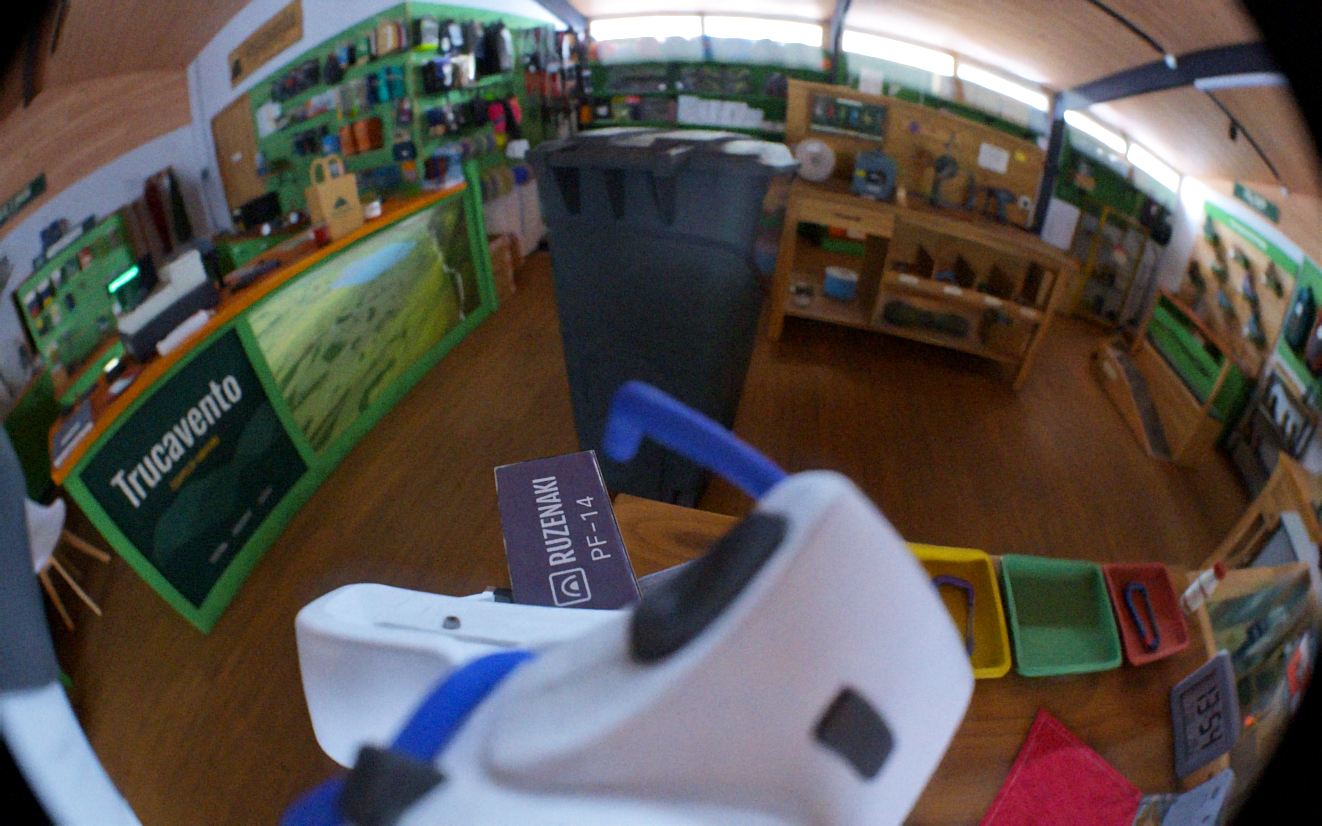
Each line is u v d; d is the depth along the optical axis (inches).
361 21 63.13
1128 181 83.89
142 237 84.37
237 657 37.44
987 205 78.24
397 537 57.33
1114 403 80.02
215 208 113.17
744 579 2.20
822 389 84.65
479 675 2.32
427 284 85.22
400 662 3.65
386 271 72.80
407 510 61.35
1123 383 76.21
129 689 24.47
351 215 61.03
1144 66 36.60
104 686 21.37
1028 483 62.07
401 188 90.40
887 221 74.48
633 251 40.95
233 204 109.19
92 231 41.72
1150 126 60.30
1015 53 78.52
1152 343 74.54
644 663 2.14
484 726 2.00
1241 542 31.82
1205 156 43.18
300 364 57.50
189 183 99.08
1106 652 9.54
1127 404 73.82
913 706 2.14
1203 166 49.01
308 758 30.26
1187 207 71.04
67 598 27.78
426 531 58.56
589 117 147.61
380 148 82.45
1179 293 86.65
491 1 84.48
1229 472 50.26
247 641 39.82
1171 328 62.39
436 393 84.42
